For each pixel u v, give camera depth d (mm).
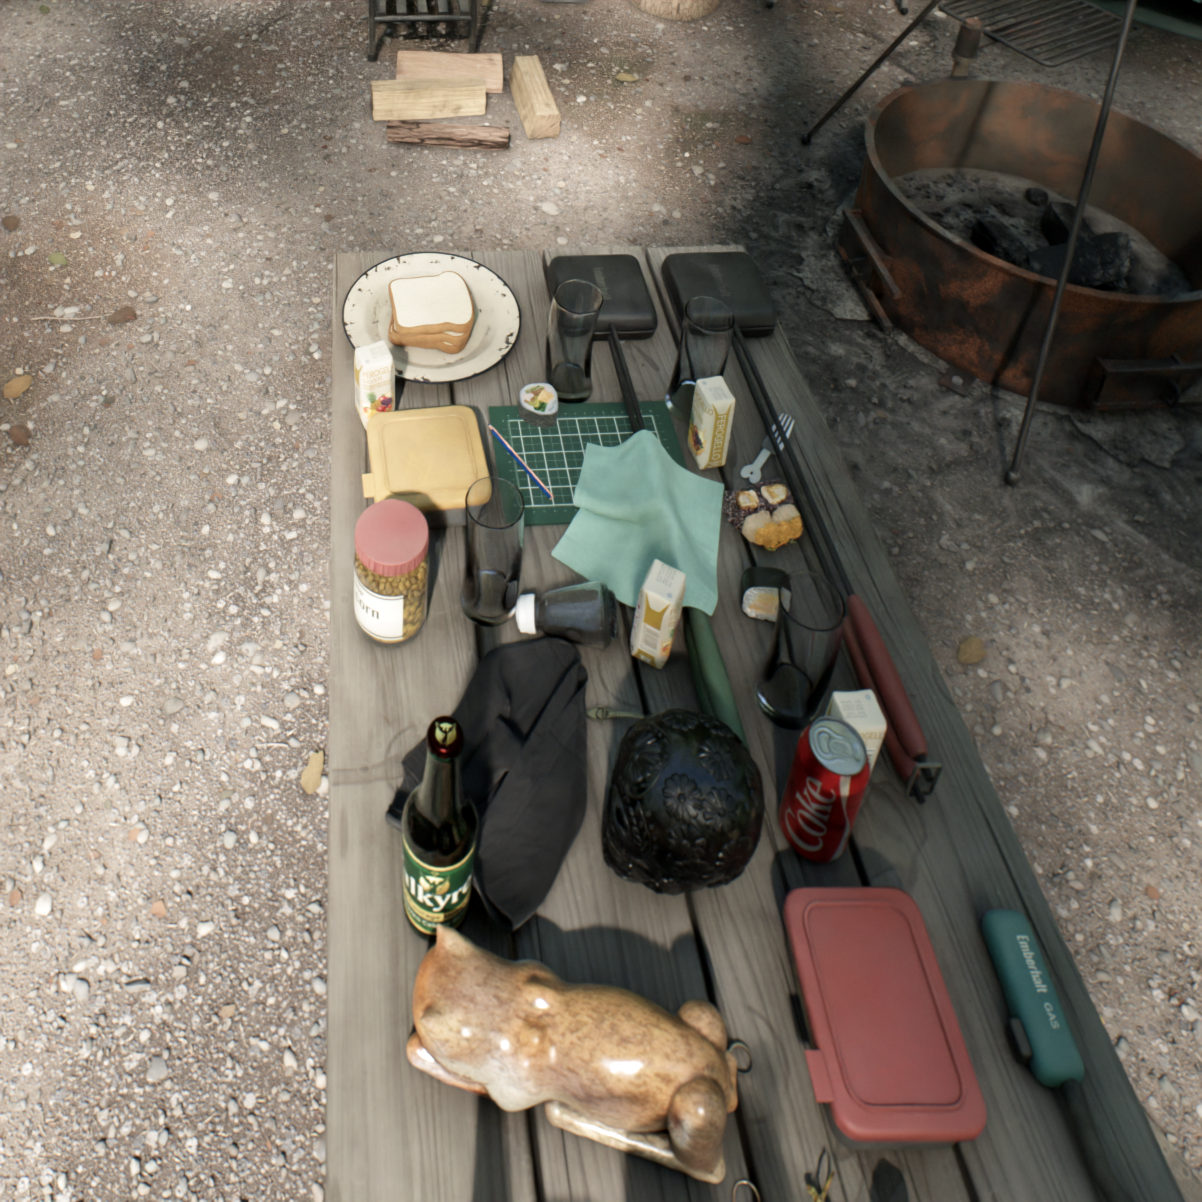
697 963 961
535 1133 874
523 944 969
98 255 2902
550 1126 868
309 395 2520
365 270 1694
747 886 1011
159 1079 1507
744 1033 921
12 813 1777
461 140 3324
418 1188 836
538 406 1446
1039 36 3172
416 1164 848
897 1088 849
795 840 1025
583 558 1287
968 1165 857
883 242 2759
